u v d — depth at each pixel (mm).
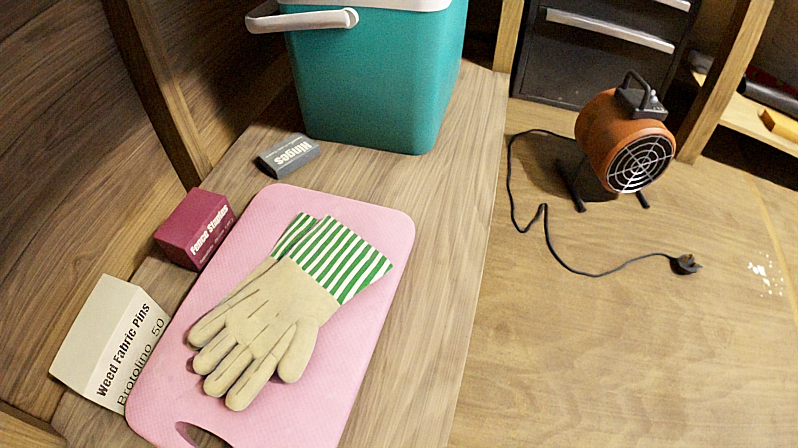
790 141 807
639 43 863
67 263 430
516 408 581
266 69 836
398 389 399
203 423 341
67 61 358
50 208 388
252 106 823
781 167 1016
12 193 323
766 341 610
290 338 382
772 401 520
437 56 503
